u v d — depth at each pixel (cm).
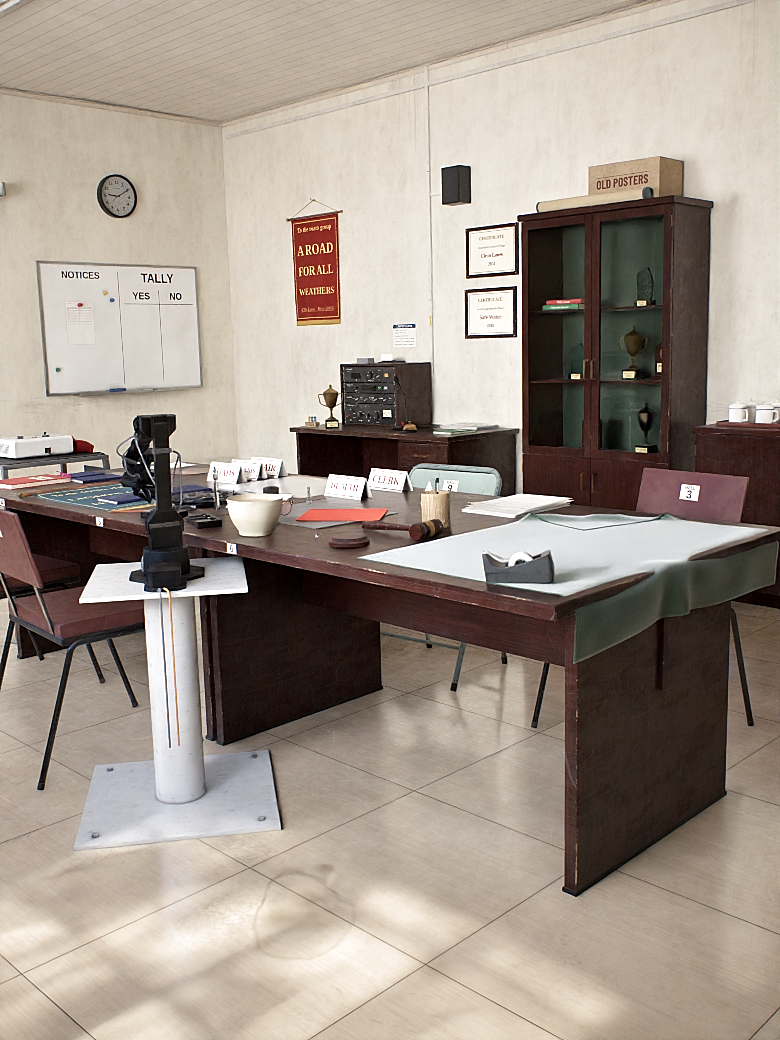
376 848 266.1
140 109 741.7
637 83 545.5
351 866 257.3
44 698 387.8
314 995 206.6
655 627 254.6
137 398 766.9
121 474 450.0
